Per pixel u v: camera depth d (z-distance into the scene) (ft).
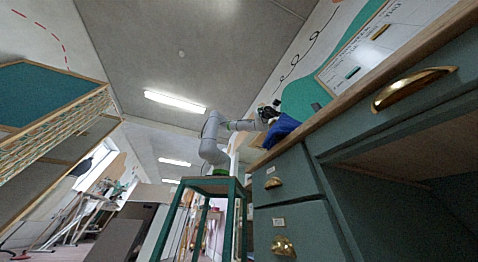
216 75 8.554
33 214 6.026
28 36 5.064
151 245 3.460
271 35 6.640
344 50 3.414
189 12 6.102
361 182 1.100
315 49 4.690
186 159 19.725
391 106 0.705
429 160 1.015
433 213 1.179
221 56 7.589
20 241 7.138
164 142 15.978
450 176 1.376
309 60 4.823
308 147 1.221
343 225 0.780
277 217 1.228
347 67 3.166
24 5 4.735
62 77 5.202
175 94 9.991
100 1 5.968
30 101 4.180
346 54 3.315
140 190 15.271
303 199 1.094
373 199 1.006
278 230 1.172
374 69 0.784
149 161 20.316
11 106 3.897
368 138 0.801
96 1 5.975
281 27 6.357
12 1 4.468
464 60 0.533
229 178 2.113
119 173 14.812
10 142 3.518
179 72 8.531
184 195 33.951
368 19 3.018
